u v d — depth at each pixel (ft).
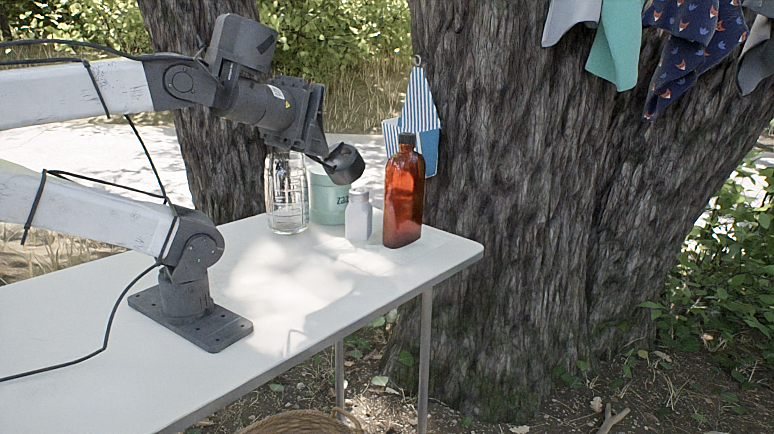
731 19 3.608
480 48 3.793
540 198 4.244
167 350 1.964
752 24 4.209
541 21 3.689
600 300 5.341
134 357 1.915
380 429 4.566
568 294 4.945
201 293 2.097
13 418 1.597
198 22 5.742
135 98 1.704
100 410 1.644
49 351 1.932
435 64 4.180
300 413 3.734
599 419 4.767
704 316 5.799
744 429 4.682
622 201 5.053
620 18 3.446
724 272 6.378
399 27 22.779
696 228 6.737
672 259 5.509
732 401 4.682
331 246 2.979
